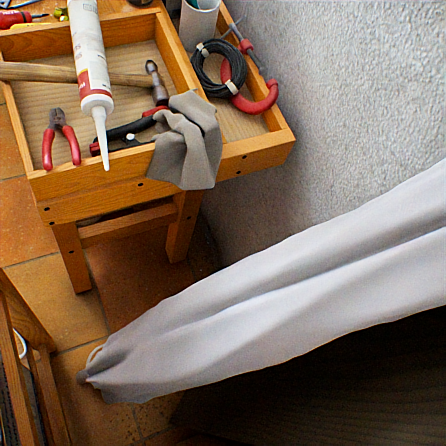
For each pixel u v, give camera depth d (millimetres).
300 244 548
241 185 1301
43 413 1218
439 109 594
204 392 1229
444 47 564
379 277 413
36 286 1545
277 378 799
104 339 1510
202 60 961
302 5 801
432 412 406
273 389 786
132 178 798
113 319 1541
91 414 1412
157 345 756
